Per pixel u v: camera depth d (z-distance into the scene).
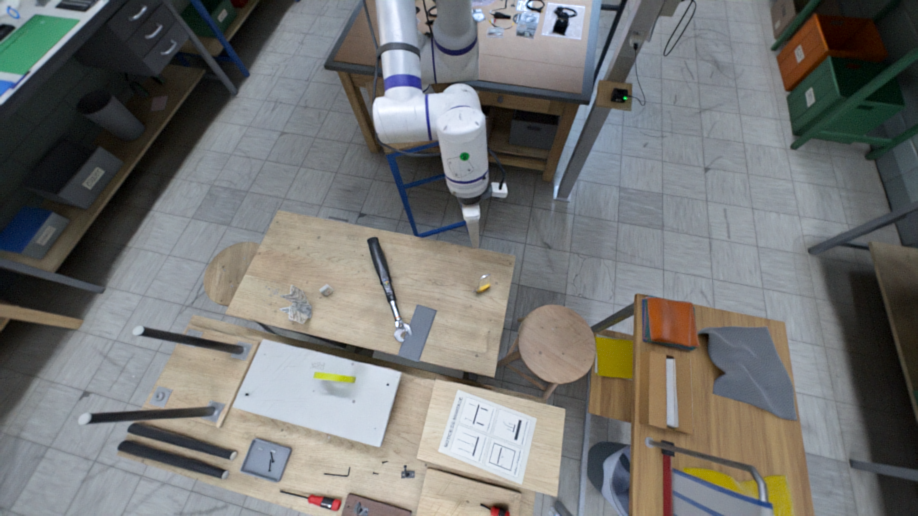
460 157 0.651
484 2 1.980
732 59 2.786
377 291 1.119
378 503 0.993
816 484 1.610
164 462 1.047
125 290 2.121
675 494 0.789
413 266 1.151
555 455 0.768
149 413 0.875
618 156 2.423
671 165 2.378
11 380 1.919
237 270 1.472
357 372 1.050
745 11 3.027
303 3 3.276
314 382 1.042
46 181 2.138
